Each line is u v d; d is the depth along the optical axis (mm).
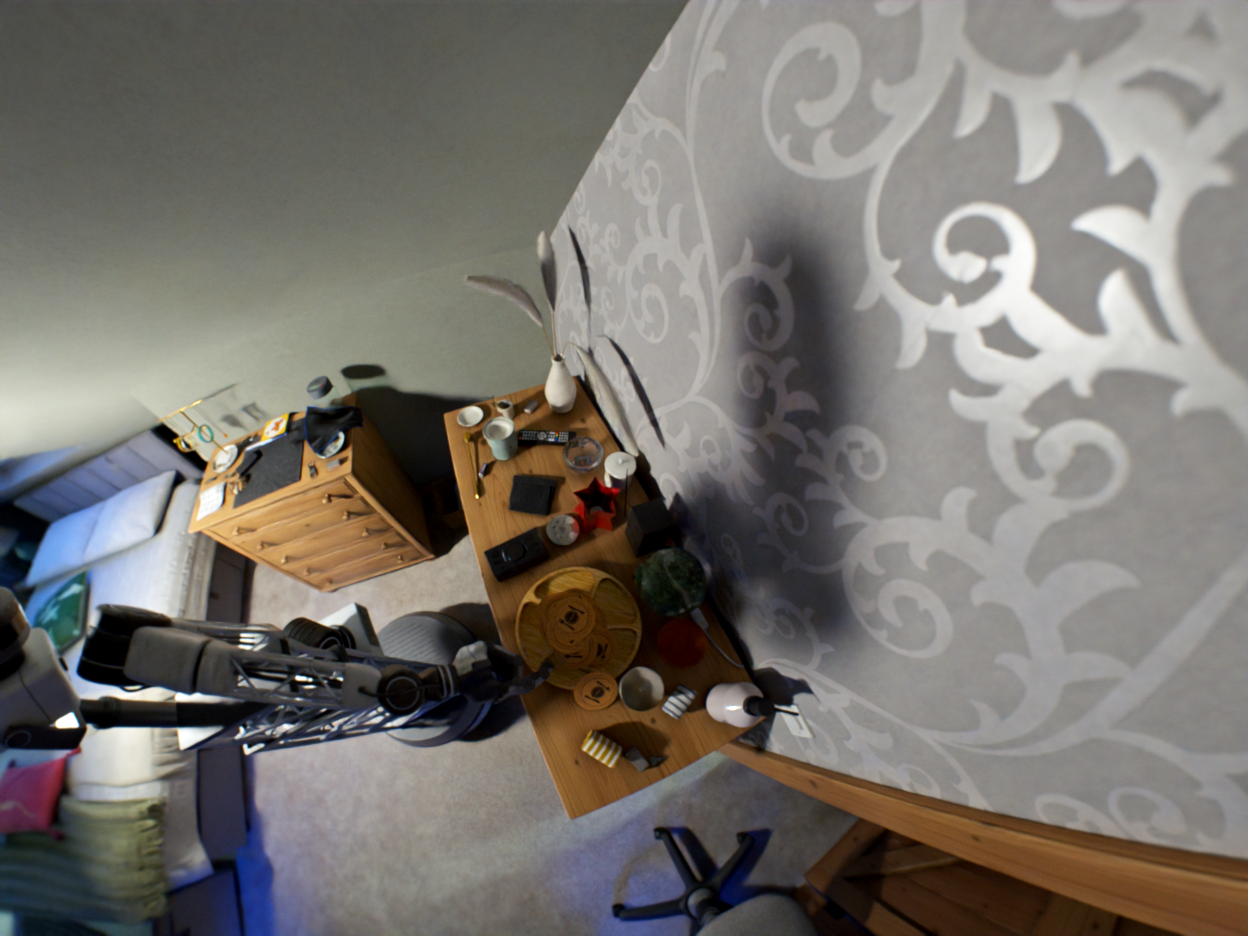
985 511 212
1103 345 106
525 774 1186
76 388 529
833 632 440
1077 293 112
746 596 672
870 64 160
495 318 1329
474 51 293
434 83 327
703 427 656
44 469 843
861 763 398
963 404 215
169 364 762
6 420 405
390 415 1465
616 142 545
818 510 429
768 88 251
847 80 183
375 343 1177
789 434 447
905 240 214
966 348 199
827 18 162
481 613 1642
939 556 263
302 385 1145
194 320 628
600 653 708
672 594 668
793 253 334
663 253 571
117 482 1168
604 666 698
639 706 588
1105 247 89
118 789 497
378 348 1198
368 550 1450
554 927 779
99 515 1096
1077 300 114
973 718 224
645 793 1135
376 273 920
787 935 473
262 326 895
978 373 195
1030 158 106
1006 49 83
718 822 1034
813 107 224
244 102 226
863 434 330
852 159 221
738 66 264
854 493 362
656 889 873
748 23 222
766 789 1100
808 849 907
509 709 1364
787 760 609
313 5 163
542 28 280
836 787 433
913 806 274
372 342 1168
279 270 641
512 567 818
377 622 1574
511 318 1360
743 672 702
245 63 184
